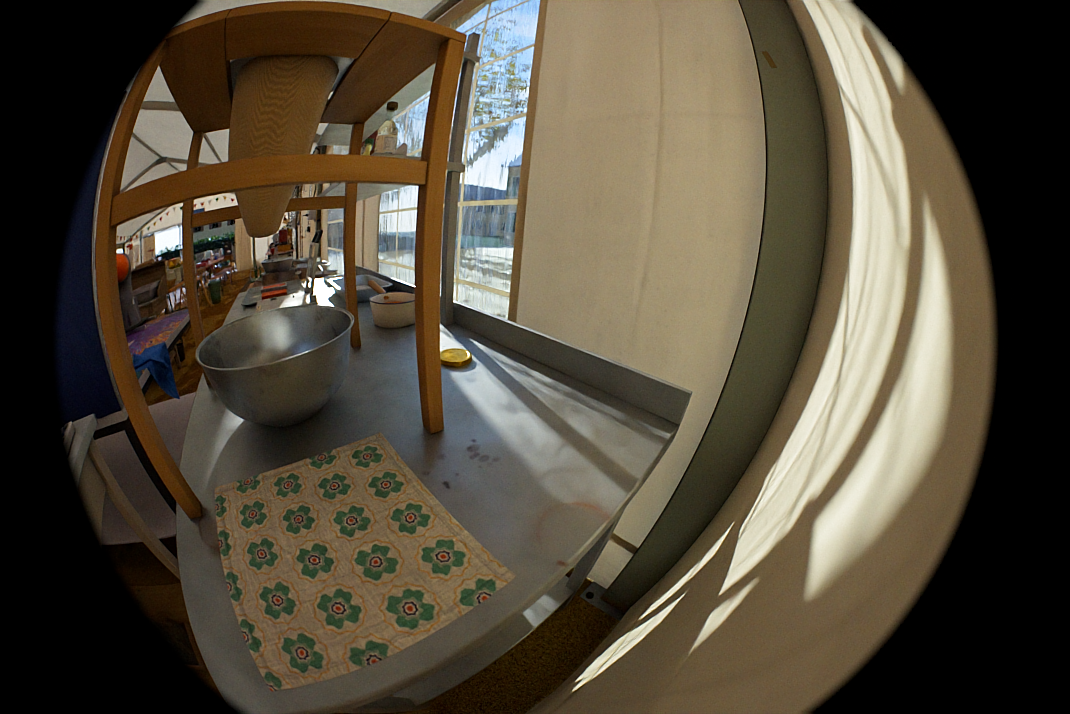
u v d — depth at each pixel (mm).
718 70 306
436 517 245
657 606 413
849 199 170
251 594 98
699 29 279
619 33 398
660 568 566
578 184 604
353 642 105
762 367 376
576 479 314
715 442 451
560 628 644
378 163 215
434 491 277
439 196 271
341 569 165
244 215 230
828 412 180
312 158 170
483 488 291
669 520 538
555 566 207
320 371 302
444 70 210
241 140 169
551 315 741
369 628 122
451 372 532
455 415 411
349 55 185
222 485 184
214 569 93
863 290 146
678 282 504
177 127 1014
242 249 7052
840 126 142
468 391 477
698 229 452
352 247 513
